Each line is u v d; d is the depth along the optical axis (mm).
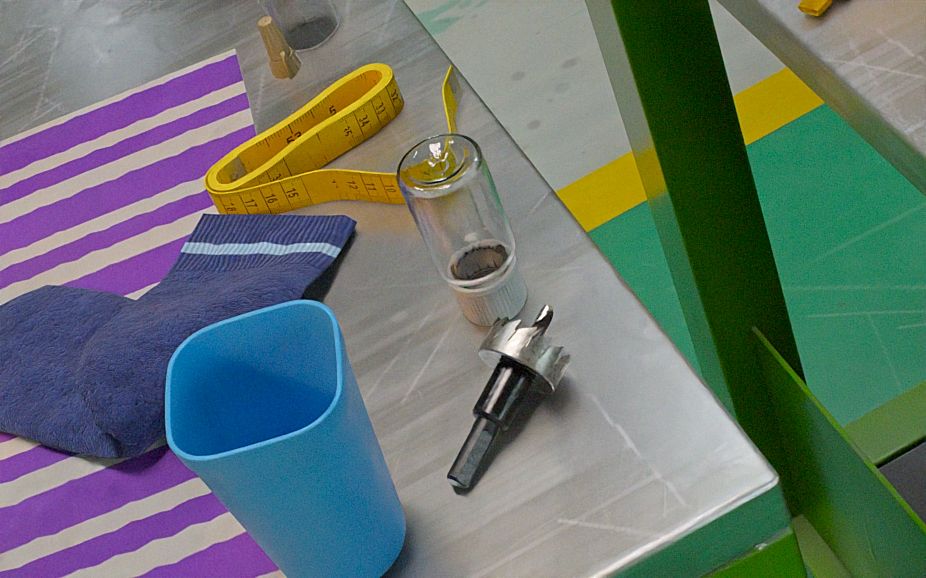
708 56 1151
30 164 934
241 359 664
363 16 938
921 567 1198
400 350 764
